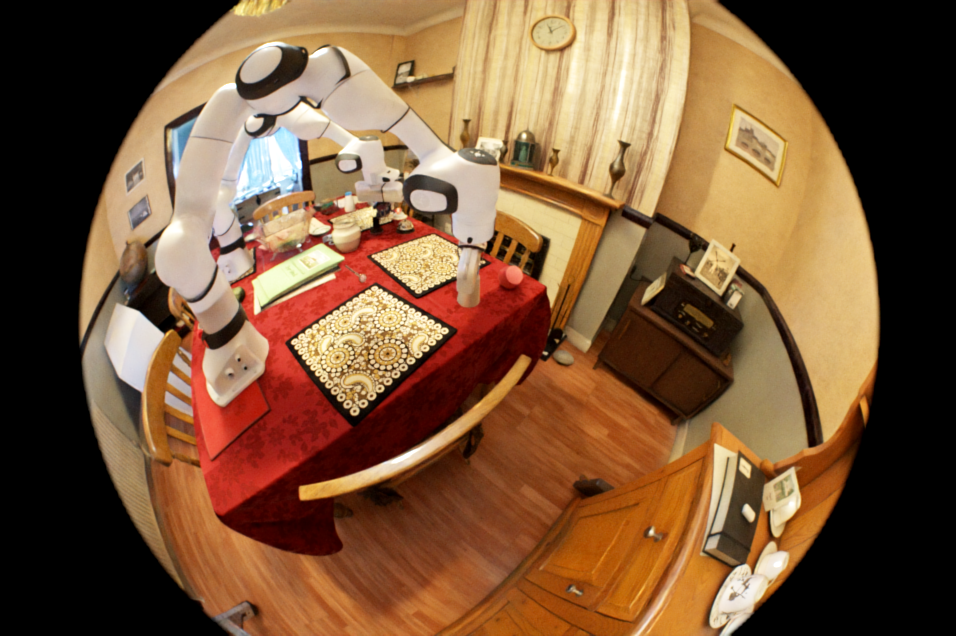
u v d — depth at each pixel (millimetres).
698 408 1008
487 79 1045
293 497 332
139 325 315
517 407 1270
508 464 1037
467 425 328
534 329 910
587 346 1567
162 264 133
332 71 189
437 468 990
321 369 461
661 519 303
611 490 657
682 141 808
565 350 1608
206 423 281
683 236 1099
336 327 553
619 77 628
